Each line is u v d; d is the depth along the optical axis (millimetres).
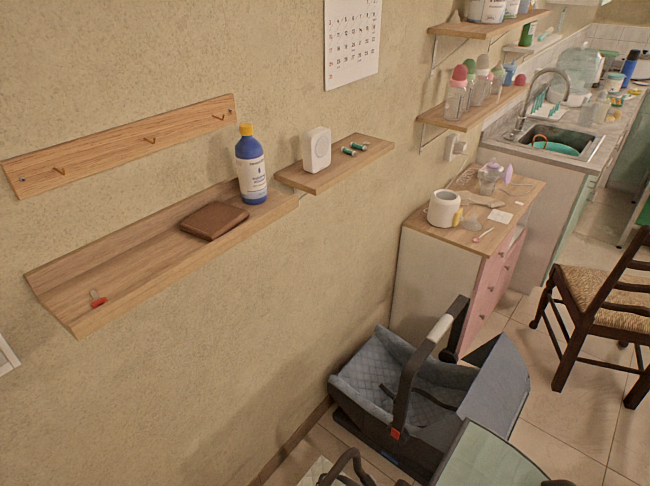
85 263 711
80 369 794
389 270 1911
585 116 2595
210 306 1023
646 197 2676
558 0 2249
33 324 690
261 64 871
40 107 585
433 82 1552
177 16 692
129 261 740
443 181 2050
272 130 969
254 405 1378
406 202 1773
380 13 1126
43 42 560
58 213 657
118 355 854
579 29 3281
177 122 751
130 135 691
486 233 1720
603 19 3535
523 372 1485
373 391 1770
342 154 1116
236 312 1115
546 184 2152
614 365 1836
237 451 1401
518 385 1447
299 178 1002
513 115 2586
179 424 1098
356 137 1215
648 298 1824
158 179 777
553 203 2175
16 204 605
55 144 617
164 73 710
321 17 960
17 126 571
